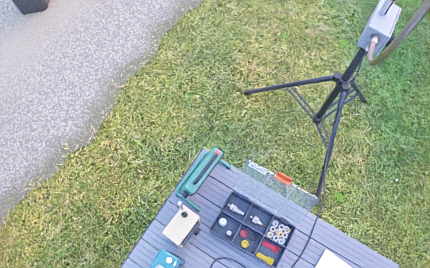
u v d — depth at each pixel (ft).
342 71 6.512
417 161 5.776
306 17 7.069
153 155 5.617
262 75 6.373
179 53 6.488
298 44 6.736
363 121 6.064
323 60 6.585
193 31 6.753
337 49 6.740
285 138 5.850
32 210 5.115
